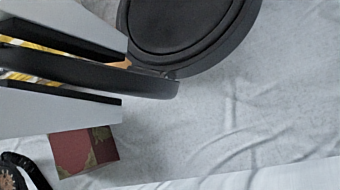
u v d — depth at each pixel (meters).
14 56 0.076
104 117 0.084
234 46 0.119
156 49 0.129
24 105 0.067
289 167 0.229
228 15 0.115
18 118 0.066
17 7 0.065
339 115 0.265
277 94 0.287
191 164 0.326
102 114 0.083
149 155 0.349
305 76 0.277
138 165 0.356
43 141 0.424
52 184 0.417
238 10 0.114
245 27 0.116
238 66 0.303
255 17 0.118
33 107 0.068
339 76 0.265
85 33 0.078
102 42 0.082
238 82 0.303
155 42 0.130
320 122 0.272
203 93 0.319
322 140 0.271
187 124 0.328
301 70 0.278
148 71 0.127
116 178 0.370
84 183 0.392
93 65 0.075
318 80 0.272
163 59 0.125
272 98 0.289
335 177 0.195
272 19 0.288
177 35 0.125
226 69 0.308
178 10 0.128
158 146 0.344
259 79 0.294
